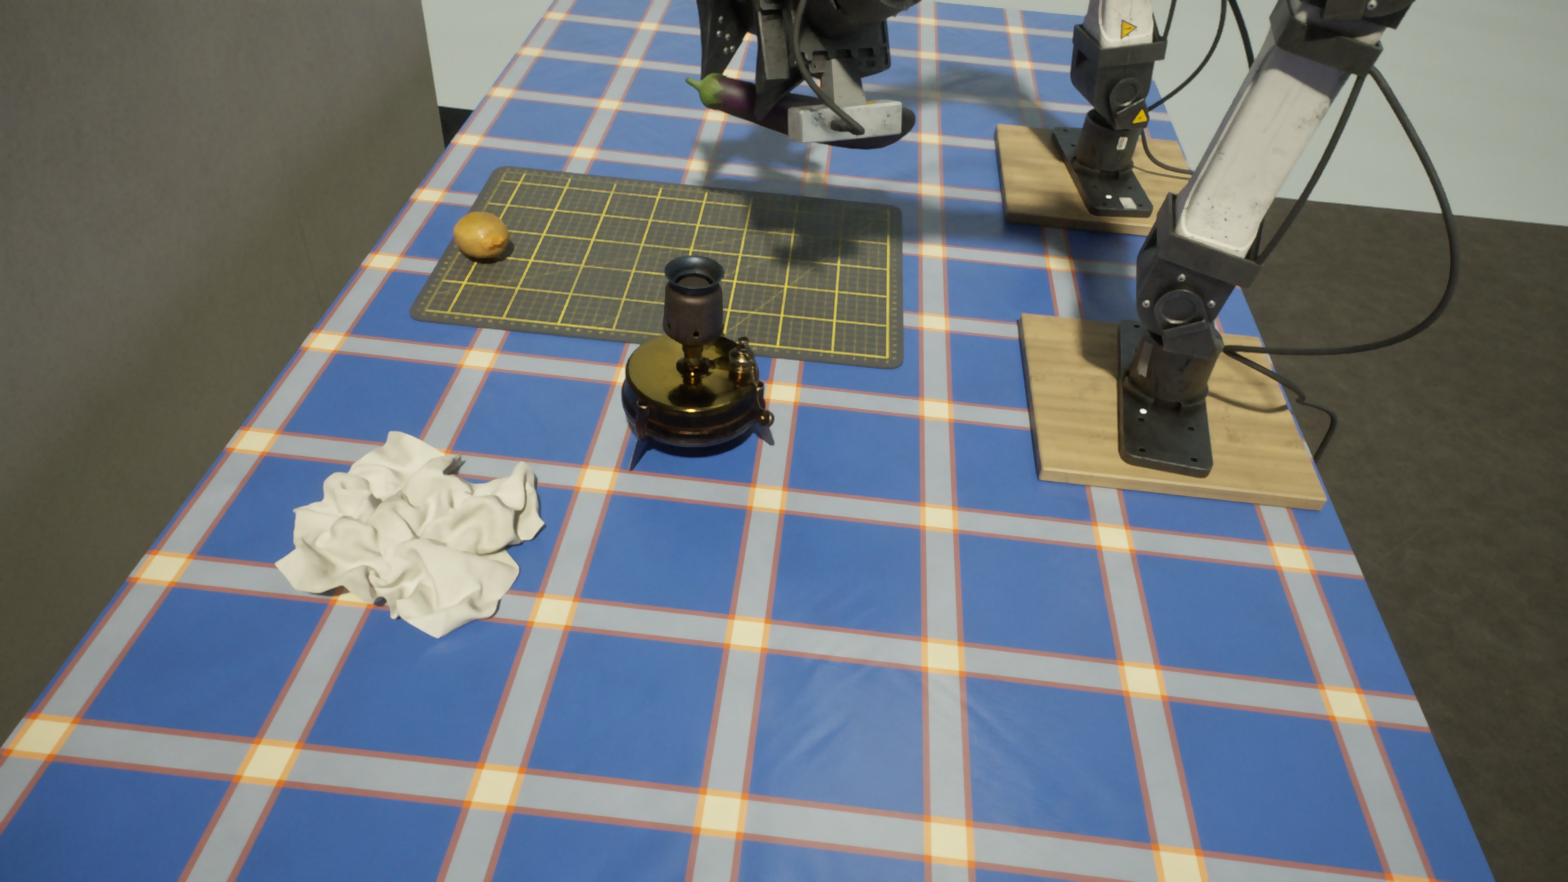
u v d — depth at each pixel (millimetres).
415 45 1339
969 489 852
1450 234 704
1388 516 1982
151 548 747
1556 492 2066
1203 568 805
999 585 777
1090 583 785
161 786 616
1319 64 716
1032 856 621
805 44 838
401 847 599
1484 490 2056
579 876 593
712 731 668
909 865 611
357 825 607
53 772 618
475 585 721
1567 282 2669
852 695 695
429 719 660
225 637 696
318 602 722
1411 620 1794
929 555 794
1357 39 696
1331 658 748
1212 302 832
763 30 848
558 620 724
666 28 1534
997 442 898
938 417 917
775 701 688
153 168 867
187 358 941
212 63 929
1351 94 711
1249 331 1050
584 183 1176
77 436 816
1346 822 653
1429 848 644
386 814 613
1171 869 622
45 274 764
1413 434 2172
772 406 913
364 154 1233
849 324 1009
